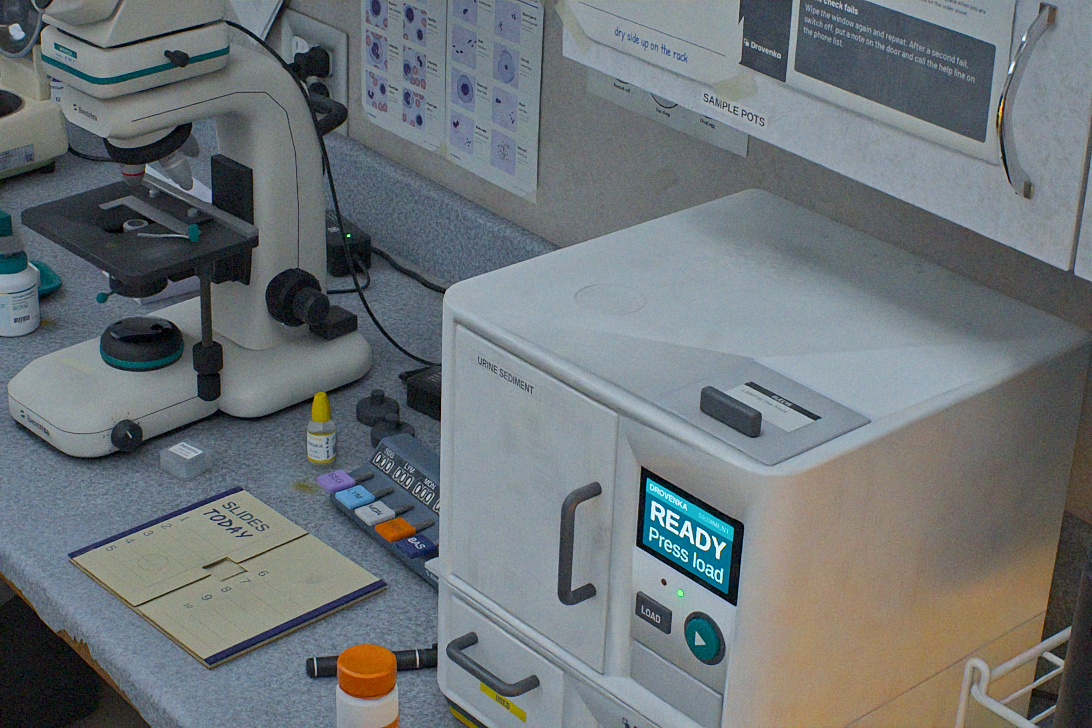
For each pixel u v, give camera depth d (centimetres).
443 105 217.6
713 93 137.3
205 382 188.4
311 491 183.8
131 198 192.8
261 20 237.9
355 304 218.0
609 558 133.4
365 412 194.4
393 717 141.9
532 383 134.4
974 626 141.4
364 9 224.4
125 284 188.4
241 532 175.8
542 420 134.7
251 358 197.3
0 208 237.6
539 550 138.8
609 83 195.9
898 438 126.6
